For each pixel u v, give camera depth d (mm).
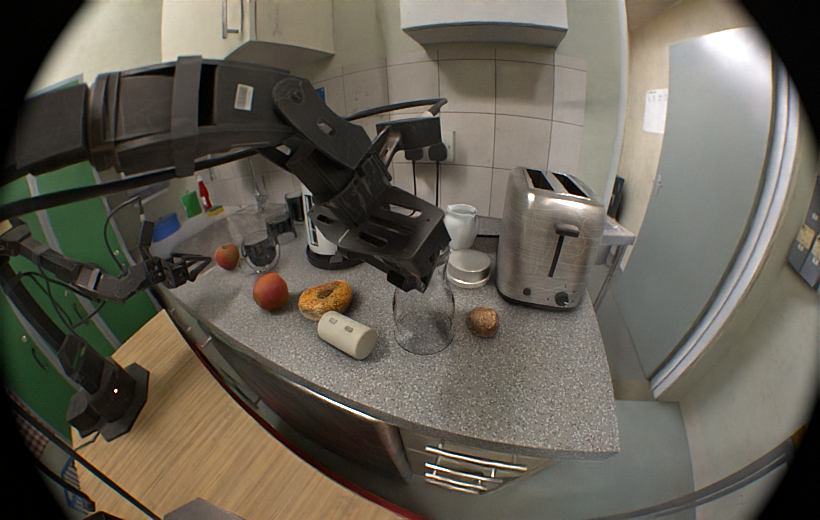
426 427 243
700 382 654
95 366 186
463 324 366
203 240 846
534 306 374
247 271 521
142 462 159
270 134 104
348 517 187
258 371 404
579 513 540
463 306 400
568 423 216
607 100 398
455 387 279
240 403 764
